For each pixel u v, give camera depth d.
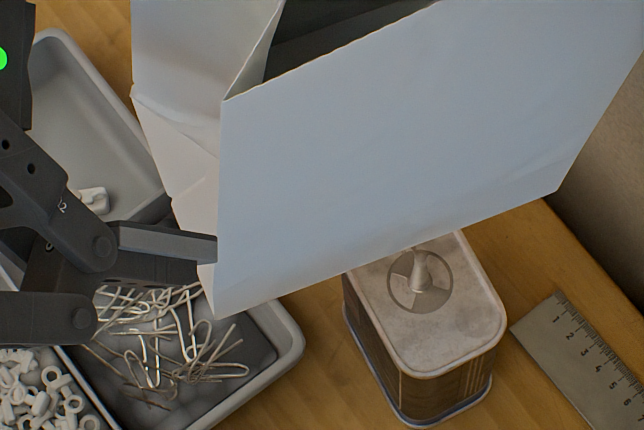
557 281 0.732
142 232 0.401
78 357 0.725
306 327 0.731
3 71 0.372
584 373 0.716
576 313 0.725
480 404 0.716
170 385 0.719
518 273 0.734
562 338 0.722
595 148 0.736
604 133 0.713
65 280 0.385
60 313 0.376
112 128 0.761
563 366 0.718
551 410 0.713
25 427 0.713
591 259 0.735
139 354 0.724
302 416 0.718
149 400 0.709
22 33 0.378
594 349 0.720
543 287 0.731
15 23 0.376
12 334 0.364
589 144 0.740
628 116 0.675
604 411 0.710
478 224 0.743
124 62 0.778
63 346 0.731
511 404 0.715
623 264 0.808
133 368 0.722
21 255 0.394
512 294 0.731
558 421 0.711
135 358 0.723
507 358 0.722
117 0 0.789
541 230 0.740
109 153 0.760
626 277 0.817
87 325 0.380
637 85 0.644
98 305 0.732
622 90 0.662
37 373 0.721
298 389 0.722
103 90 0.735
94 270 0.386
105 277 0.395
